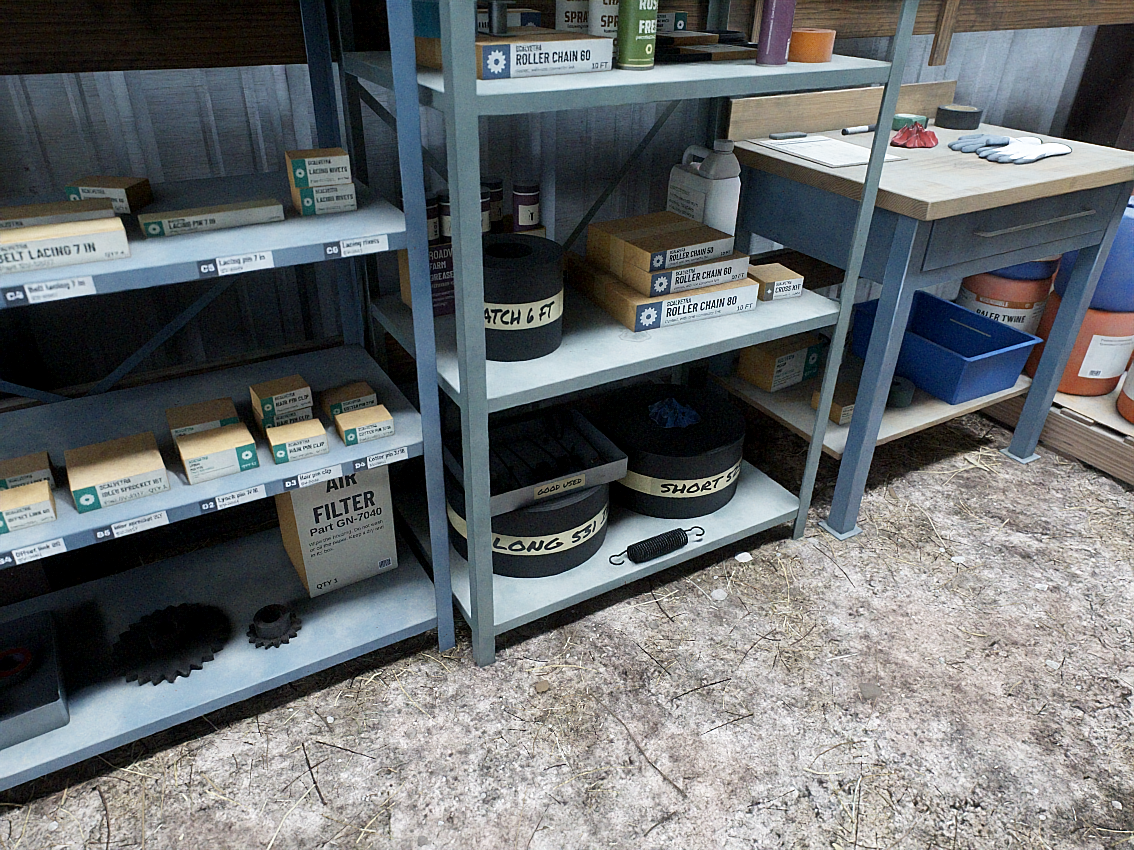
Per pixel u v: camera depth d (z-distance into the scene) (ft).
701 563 6.438
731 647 5.671
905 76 8.419
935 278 5.833
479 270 4.090
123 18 4.404
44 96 4.916
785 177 6.239
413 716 5.117
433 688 5.311
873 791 4.725
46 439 4.657
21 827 4.451
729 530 6.278
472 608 5.283
